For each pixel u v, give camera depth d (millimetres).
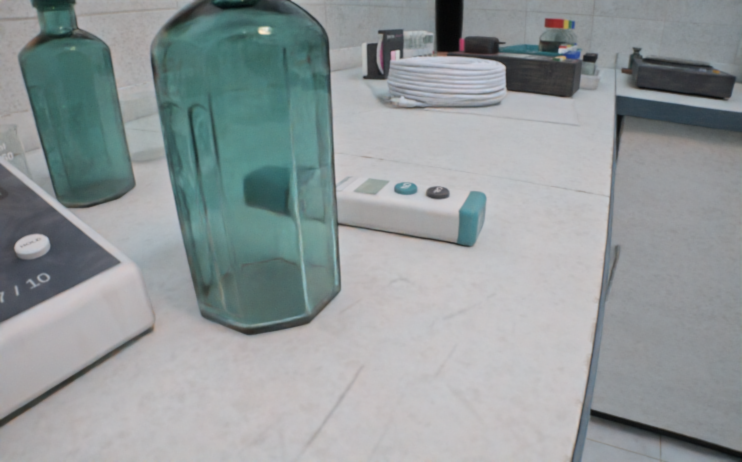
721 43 1074
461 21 1285
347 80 870
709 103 725
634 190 829
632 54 1106
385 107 605
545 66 691
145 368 161
